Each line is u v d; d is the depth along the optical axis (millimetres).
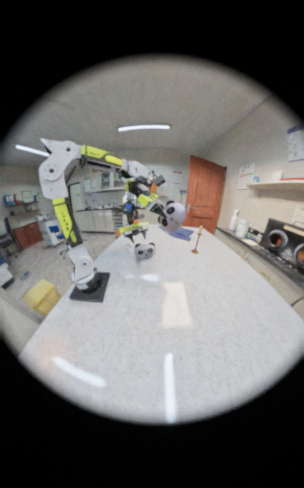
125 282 317
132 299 254
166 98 427
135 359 97
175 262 463
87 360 65
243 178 854
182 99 417
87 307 189
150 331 165
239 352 79
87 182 2308
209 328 162
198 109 536
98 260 417
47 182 85
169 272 391
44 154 768
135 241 670
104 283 277
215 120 651
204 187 1357
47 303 337
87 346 94
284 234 279
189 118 760
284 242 272
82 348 84
